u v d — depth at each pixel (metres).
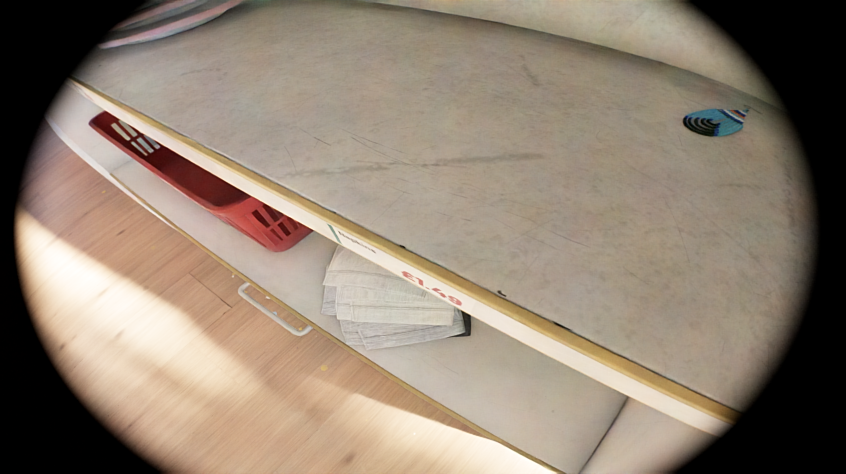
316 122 0.235
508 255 0.163
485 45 0.307
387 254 0.172
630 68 0.278
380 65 0.286
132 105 0.270
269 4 0.429
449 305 0.423
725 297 0.144
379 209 0.184
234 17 0.403
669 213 0.176
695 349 0.130
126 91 0.290
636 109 0.237
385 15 0.369
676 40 0.264
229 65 0.304
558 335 0.138
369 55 0.299
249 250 0.513
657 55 0.287
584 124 0.225
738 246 0.161
